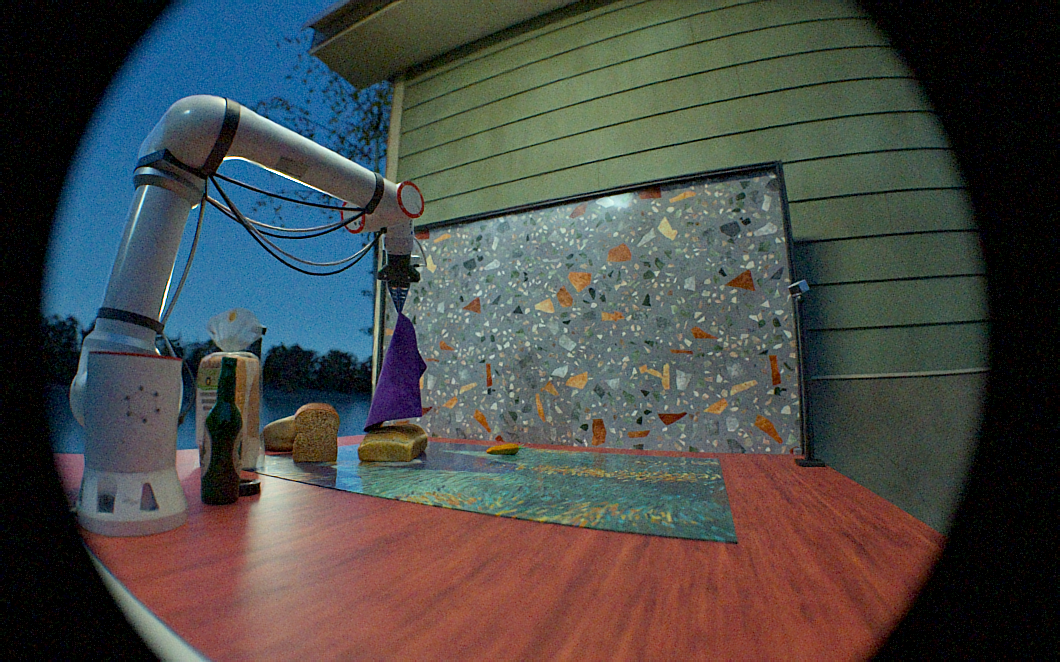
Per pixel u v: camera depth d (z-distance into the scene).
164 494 0.454
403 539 0.489
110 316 0.529
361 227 0.920
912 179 1.201
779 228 1.232
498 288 1.626
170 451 0.479
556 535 0.513
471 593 0.354
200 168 0.607
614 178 1.687
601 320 1.437
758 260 1.249
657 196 1.408
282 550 0.429
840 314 1.276
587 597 0.347
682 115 1.593
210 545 0.420
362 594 0.342
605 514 0.596
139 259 0.561
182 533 0.444
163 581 0.316
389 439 1.048
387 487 0.755
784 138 1.412
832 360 1.272
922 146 1.185
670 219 1.380
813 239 1.335
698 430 1.264
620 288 1.423
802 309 0.997
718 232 1.310
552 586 0.370
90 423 0.414
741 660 0.242
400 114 2.289
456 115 2.117
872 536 0.438
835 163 1.328
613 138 1.711
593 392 1.417
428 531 0.522
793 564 0.389
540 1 1.875
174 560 0.365
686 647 0.264
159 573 0.330
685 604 0.326
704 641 0.269
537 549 0.465
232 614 0.285
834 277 1.294
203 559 0.380
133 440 0.432
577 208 1.527
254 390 0.905
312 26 2.090
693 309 1.315
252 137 0.600
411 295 1.805
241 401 0.870
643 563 0.419
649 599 0.339
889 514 0.512
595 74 1.788
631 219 1.437
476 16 1.966
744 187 1.290
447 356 1.687
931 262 1.158
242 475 0.803
